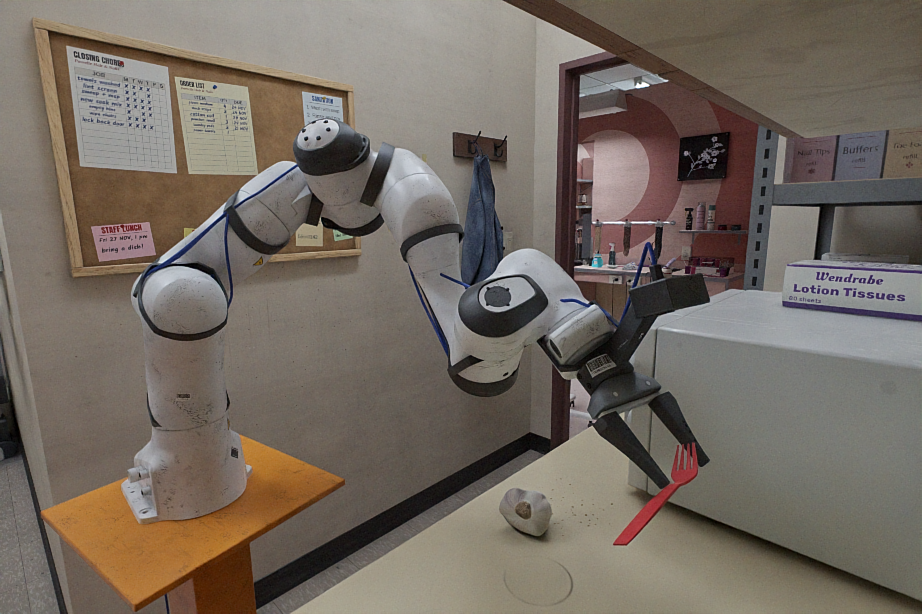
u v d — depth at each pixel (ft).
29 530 6.933
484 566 1.940
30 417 4.944
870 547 1.758
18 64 3.602
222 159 4.654
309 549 5.925
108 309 4.176
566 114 7.757
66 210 3.842
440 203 2.292
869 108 1.314
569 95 7.756
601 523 2.200
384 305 6.316
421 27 6.223
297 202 2.605
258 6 4.768
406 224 2.277
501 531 2.154
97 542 2.270
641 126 14.221
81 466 4.168
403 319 6.577
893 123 1.544
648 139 14.130
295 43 5.075
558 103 7.749
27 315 3.802
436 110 6.566
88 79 3.869
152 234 4.313
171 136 4.328
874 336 1.980
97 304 4.117
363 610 1.730
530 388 8.982
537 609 1.724
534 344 8.791
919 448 1.627
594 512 2.282
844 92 1.135
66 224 3.852
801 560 1.948
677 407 1.842
